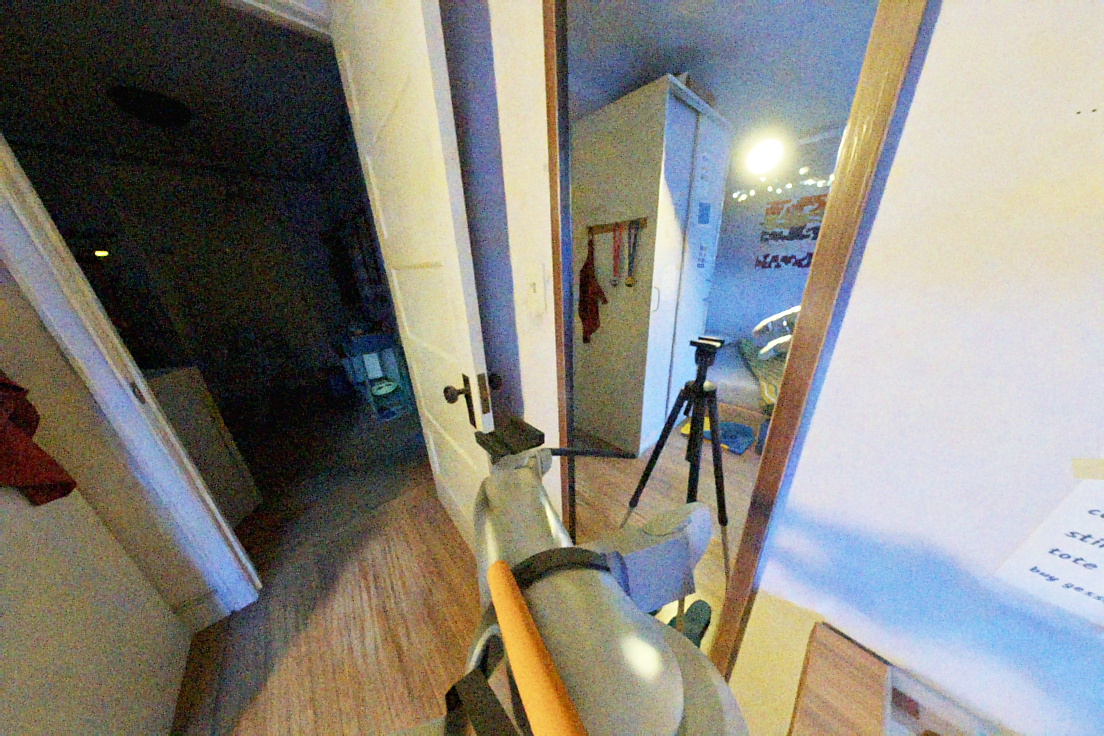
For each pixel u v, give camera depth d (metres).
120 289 2.247
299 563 1.331
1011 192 0.239
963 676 0.337
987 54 0.231
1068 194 0.222
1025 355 0.254
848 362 0.338
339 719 0.859
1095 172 0.213
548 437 0.851
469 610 1.122
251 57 1.438
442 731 0.055
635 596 0.122
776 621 0.486
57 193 2.204
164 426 0.949
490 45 0.612
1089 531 0.253
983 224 0.252
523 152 0.624
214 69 1.511
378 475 1.891
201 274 2.764
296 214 3.096
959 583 0.319
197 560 1.050
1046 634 0.285
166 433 0.956
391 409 2.629
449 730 0.056
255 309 3.057
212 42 1.338
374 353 3.161
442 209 0.644
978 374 0.274
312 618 1.116
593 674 0.057
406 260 0.958
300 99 1.795
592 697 0.053
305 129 2.164
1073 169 0.219
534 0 0.509
